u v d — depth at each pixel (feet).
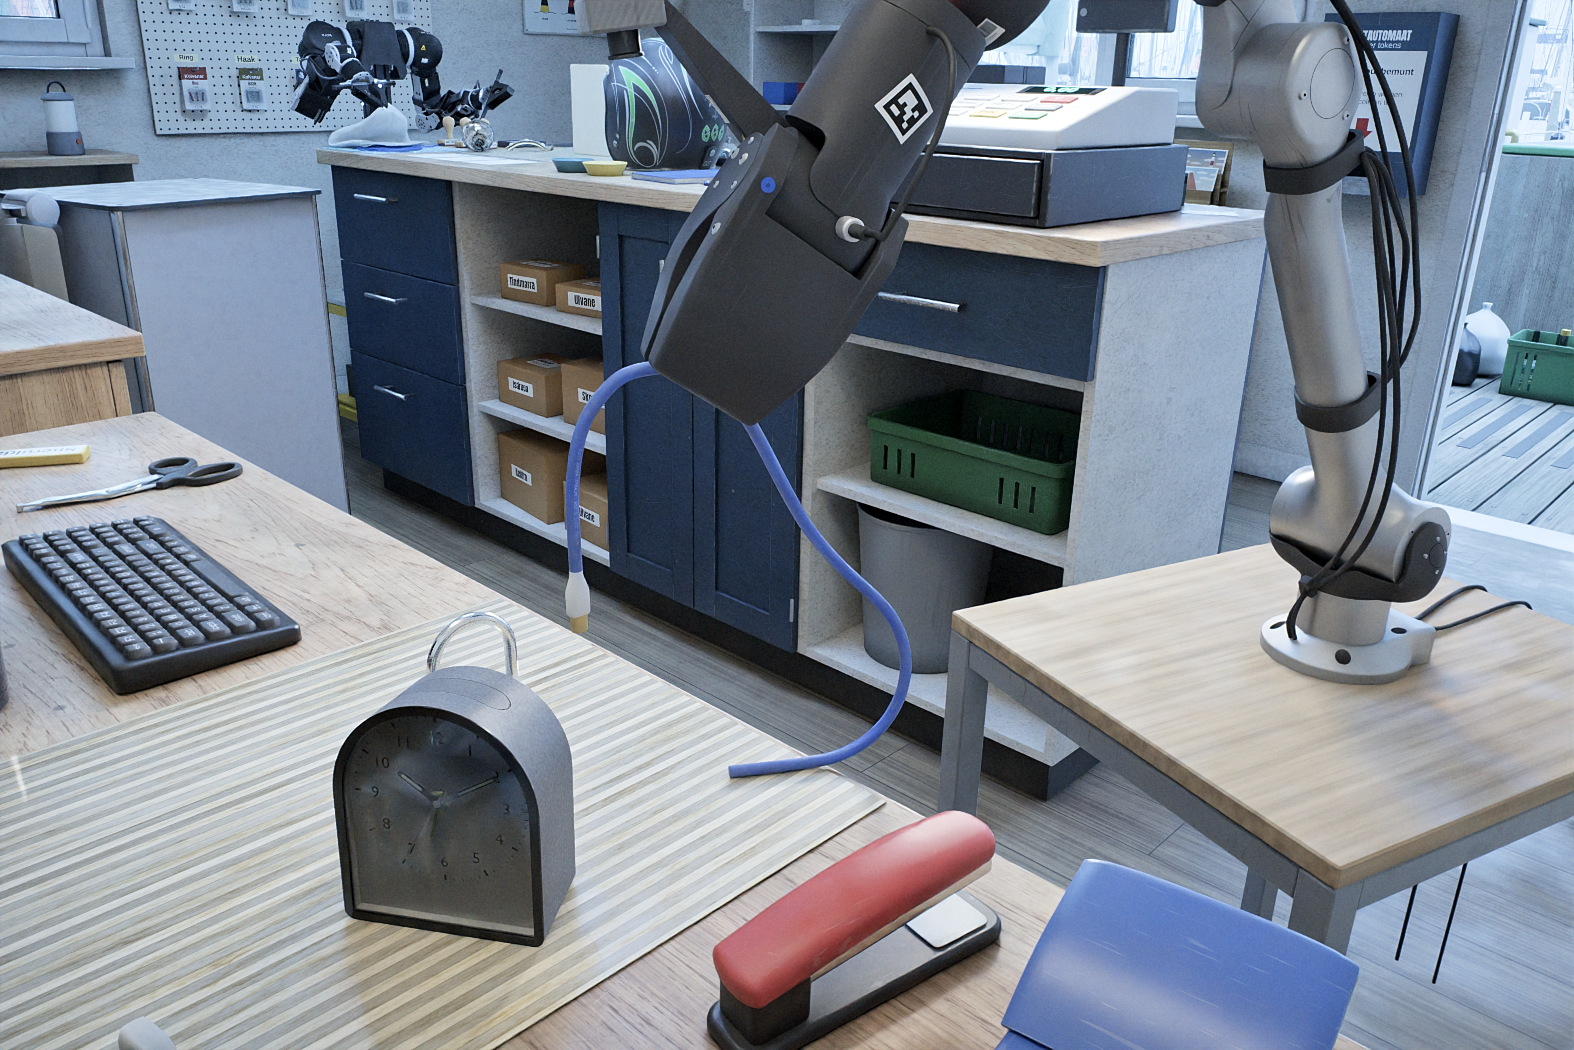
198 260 7.477
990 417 7.356
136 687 2.455
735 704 7.363
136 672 2.447
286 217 7.949
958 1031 1.632
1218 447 6.727
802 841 2.024
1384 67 9.785
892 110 1.794
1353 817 2.326
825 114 1.801
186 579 2.839
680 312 1.801
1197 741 2.585
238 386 7.896
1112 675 2.866
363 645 2.676
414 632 2.743
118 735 2.295
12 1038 1.574
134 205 6.998
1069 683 2.824
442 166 8.587
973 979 1.727
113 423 4.299
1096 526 5.879
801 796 2.151
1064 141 5.461
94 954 1.728
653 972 1.727
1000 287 5.663
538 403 9.057
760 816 2.090
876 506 6.699
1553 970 5.260
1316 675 2.873
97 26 11.186
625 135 8.101
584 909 1.848
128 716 2.371
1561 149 15.715
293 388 8.264
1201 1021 1.398
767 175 1.758
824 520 7.133
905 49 1.776
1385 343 2.318
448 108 11.510
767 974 1.534
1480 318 16.099
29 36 10.758
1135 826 6.235
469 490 9.648
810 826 2.065
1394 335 2.269
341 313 11.476
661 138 8.000
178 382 7.526
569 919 1.825
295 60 12.355
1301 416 2.692
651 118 7.942
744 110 1.873
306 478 8.507
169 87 11.563
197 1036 1.586
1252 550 3.657
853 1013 1.638
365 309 10.116
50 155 10.441
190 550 3.020
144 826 2.022
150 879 1.891
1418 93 9.657
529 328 9.583
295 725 2.345
